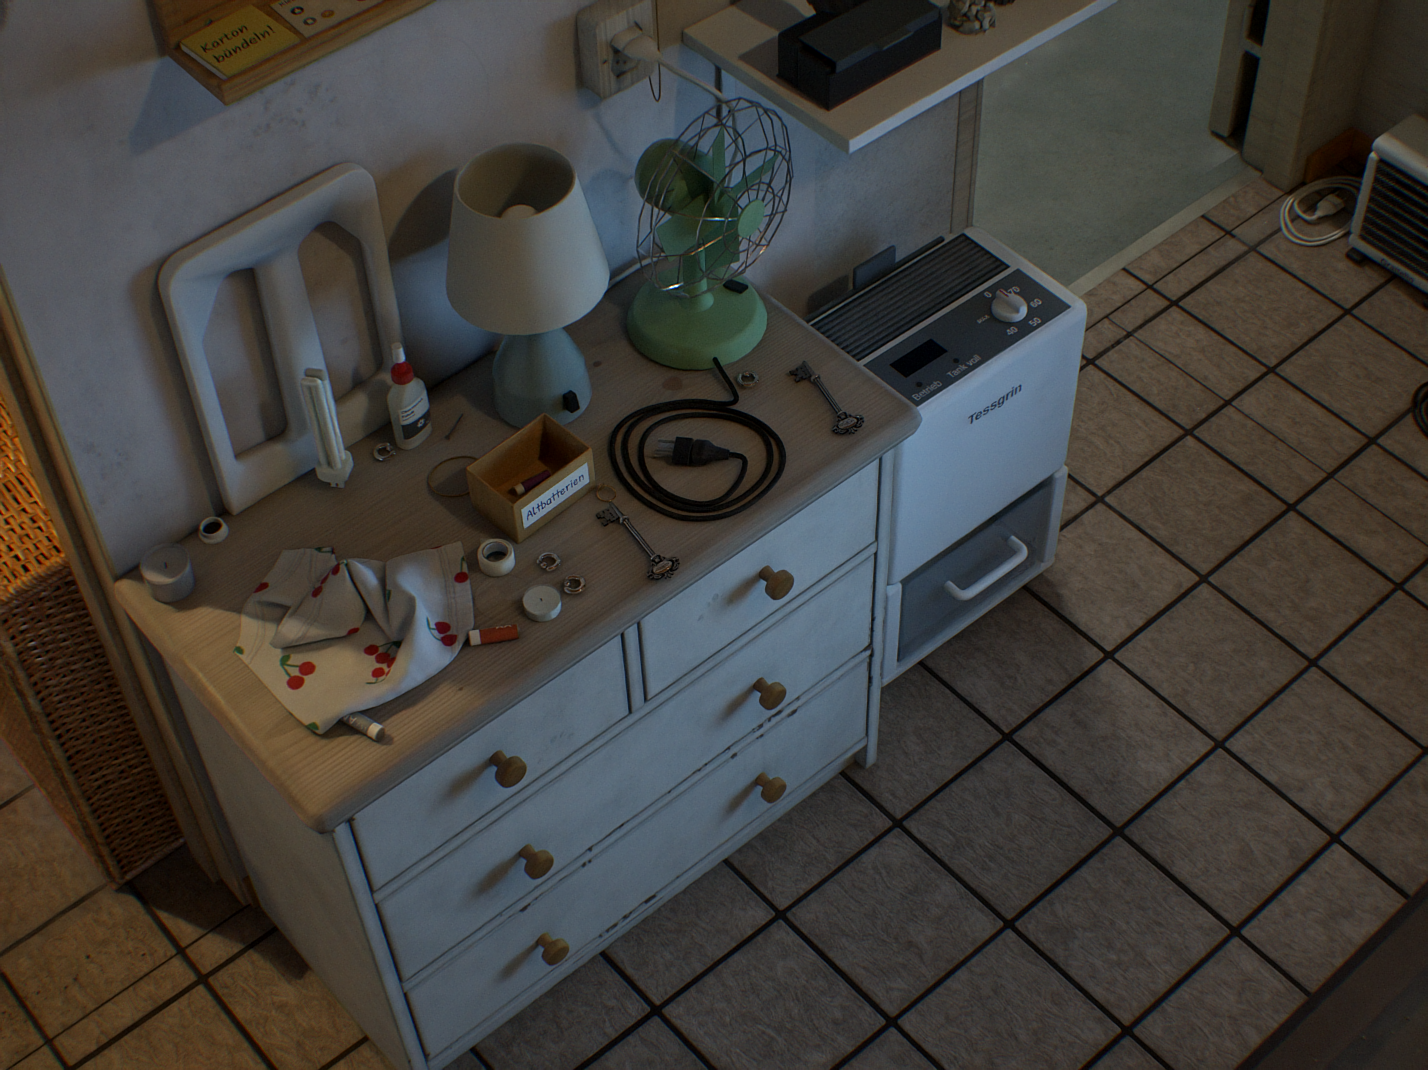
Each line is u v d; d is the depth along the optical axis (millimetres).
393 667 1957
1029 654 2823
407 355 2189
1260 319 3249
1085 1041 2439
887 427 2181
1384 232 3291
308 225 1946
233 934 2558
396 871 2059
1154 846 2616
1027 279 2537
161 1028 2471
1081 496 3010
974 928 2546
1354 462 3044
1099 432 3093
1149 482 3025
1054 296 2516
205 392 1982
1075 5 2196
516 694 1975
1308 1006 2452
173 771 2417
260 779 2090
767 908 2572
